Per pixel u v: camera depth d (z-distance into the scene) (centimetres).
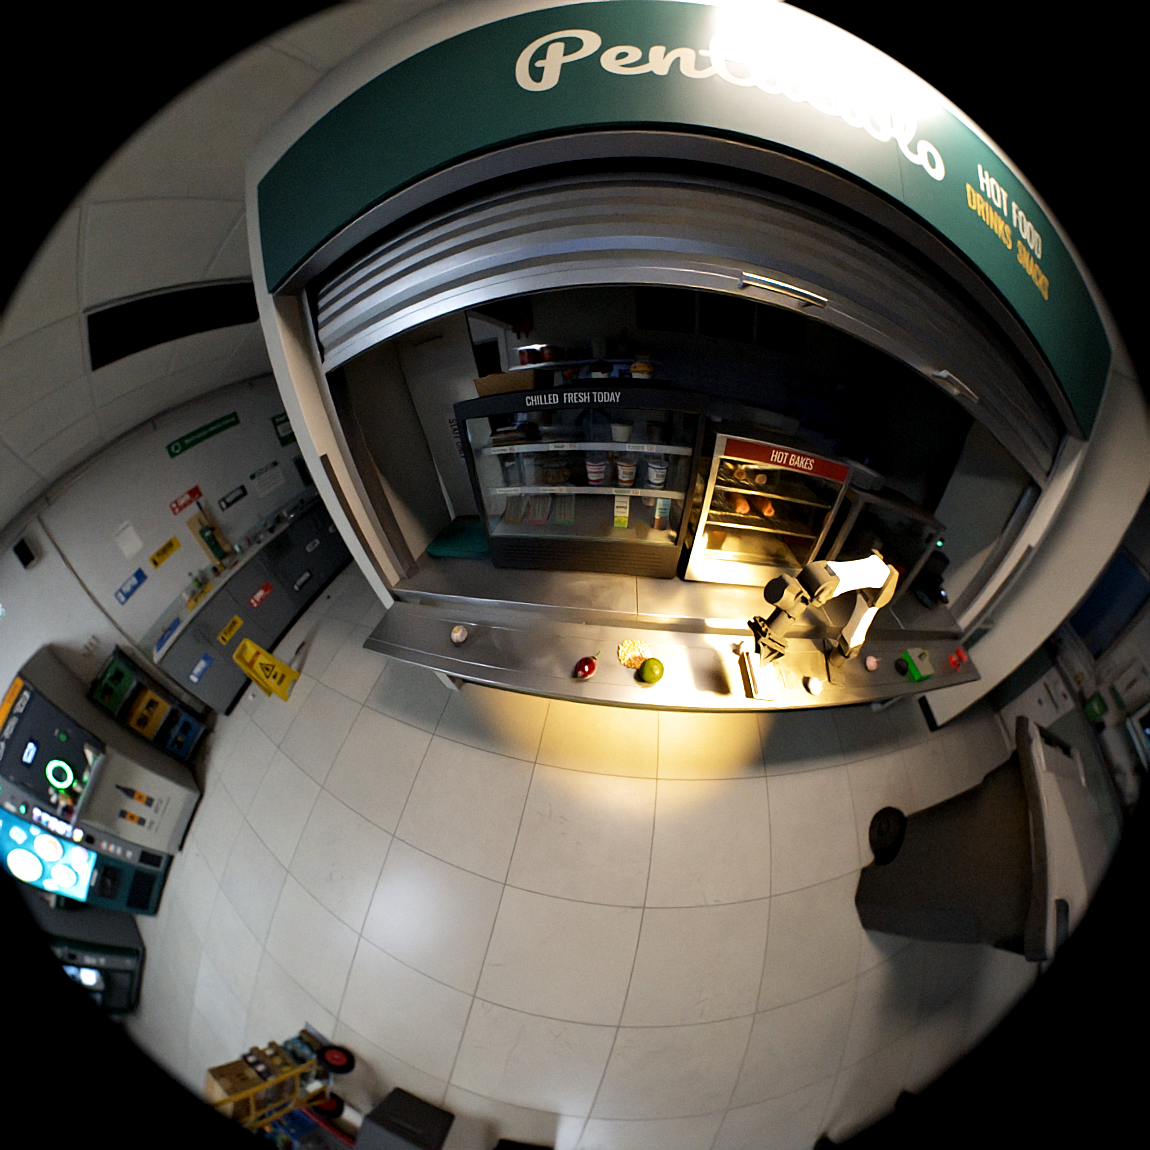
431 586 100.4
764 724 121.9
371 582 98.7
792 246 14.6
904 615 61.0
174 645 81.3
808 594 42.3
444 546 118.0
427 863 83.8
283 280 20.5
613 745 129.8
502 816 105.0
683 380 183.5
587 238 25.7
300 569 218.4
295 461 223.5
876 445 135.4
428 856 86.7
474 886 77.5
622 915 64.9
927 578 62.2
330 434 61.4
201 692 100.9
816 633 71.9
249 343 77.0
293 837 75.7
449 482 127.2
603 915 65.9
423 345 73.5
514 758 128.4
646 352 163.0
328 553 255.1
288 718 137.3
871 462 147.5
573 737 135.5
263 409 159.8
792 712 122.1
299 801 94.2
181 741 74.7
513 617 92.5
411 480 105.8
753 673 50.5
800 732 111.6
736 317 129.9
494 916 66.5
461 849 91.3
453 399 92.2
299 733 129.8
